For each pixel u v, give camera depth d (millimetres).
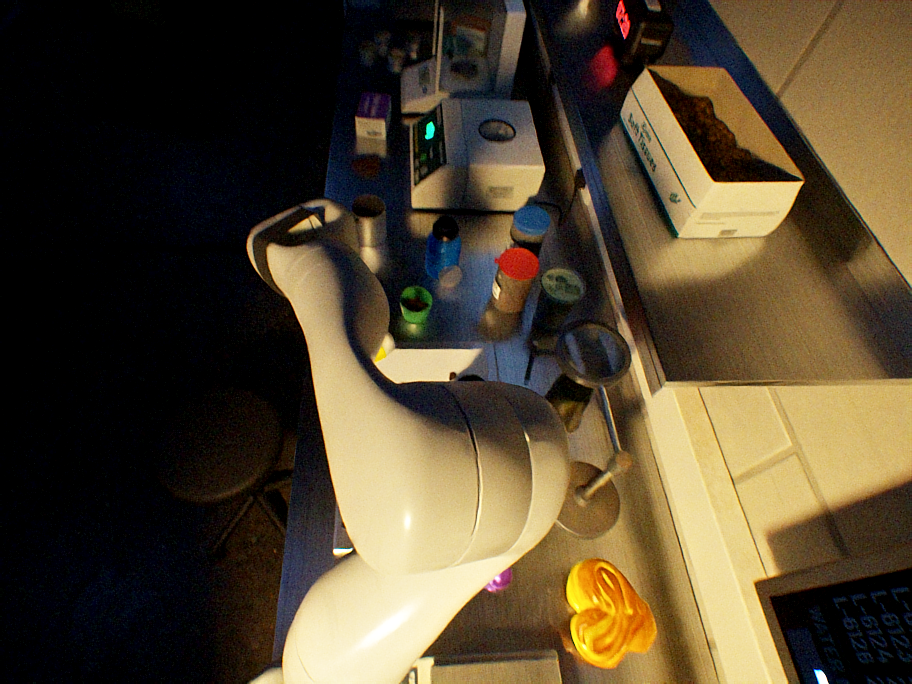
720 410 806
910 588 423
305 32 3520
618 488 966
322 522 890
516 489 230
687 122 647
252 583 1636
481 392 253
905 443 513
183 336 2118
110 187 2558
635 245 563
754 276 551
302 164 2765
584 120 687
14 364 1990
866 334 518
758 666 647
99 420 1893
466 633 814
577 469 960
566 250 1300
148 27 3400
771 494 696
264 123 2934
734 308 523
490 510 223
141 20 3362
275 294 2273
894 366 498
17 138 2703
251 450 1306
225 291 2261
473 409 237
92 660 1494
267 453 1305
